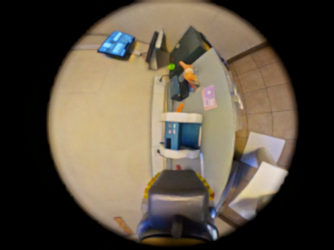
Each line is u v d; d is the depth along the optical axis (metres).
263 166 0.115
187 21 0.307
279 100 0.263
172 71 0.650
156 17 0.262
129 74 0.504
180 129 0.377
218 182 0.242
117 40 0.314
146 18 0.256
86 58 0.242
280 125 0.268
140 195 0.473
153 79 0.634
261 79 0.410
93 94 0.344
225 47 0.516
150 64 0.550
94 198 0.219
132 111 0.525
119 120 0.466
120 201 0.351
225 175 0.223
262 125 0.463
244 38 0.278
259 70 0.398
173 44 0.618
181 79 0.579
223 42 0.456
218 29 0.317
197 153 0.361
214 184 0.257
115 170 0.405
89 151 0.310
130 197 0.416
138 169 0.511
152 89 0.627
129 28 0.320
